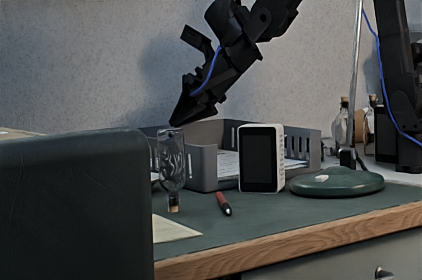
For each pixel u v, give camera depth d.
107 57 1.763
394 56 1.622
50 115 1.689
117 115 1.782
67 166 0.907
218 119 1.897
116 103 1.780
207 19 1.712
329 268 1.277
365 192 1.430
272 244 1.183
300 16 2.085
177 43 1.868
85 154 0.921
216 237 1.187
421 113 1.676
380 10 1.623
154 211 1.366
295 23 2.076
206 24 1.914
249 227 1.239
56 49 1.693
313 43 2.114
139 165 0.960
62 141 0.911
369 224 1.301
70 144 0.914
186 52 1.883
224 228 1.238
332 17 2.151
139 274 0.965
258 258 1.168
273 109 2.042
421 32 2.100
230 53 1.697
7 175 0.868
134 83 1.805
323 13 2.132
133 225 0.958
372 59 2.244
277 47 2.043
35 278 0.889
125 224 0.952
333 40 2.156
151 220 0.979
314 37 2.116
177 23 1.866
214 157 1.501
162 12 1.842
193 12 1.891
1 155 0.867
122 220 0.949
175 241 1.172
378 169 1.682
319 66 2.129
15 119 1.645
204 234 1.206
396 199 1.398
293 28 2.073
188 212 1.351
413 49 2.075
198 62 1.904
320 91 2.134
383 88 1.618
